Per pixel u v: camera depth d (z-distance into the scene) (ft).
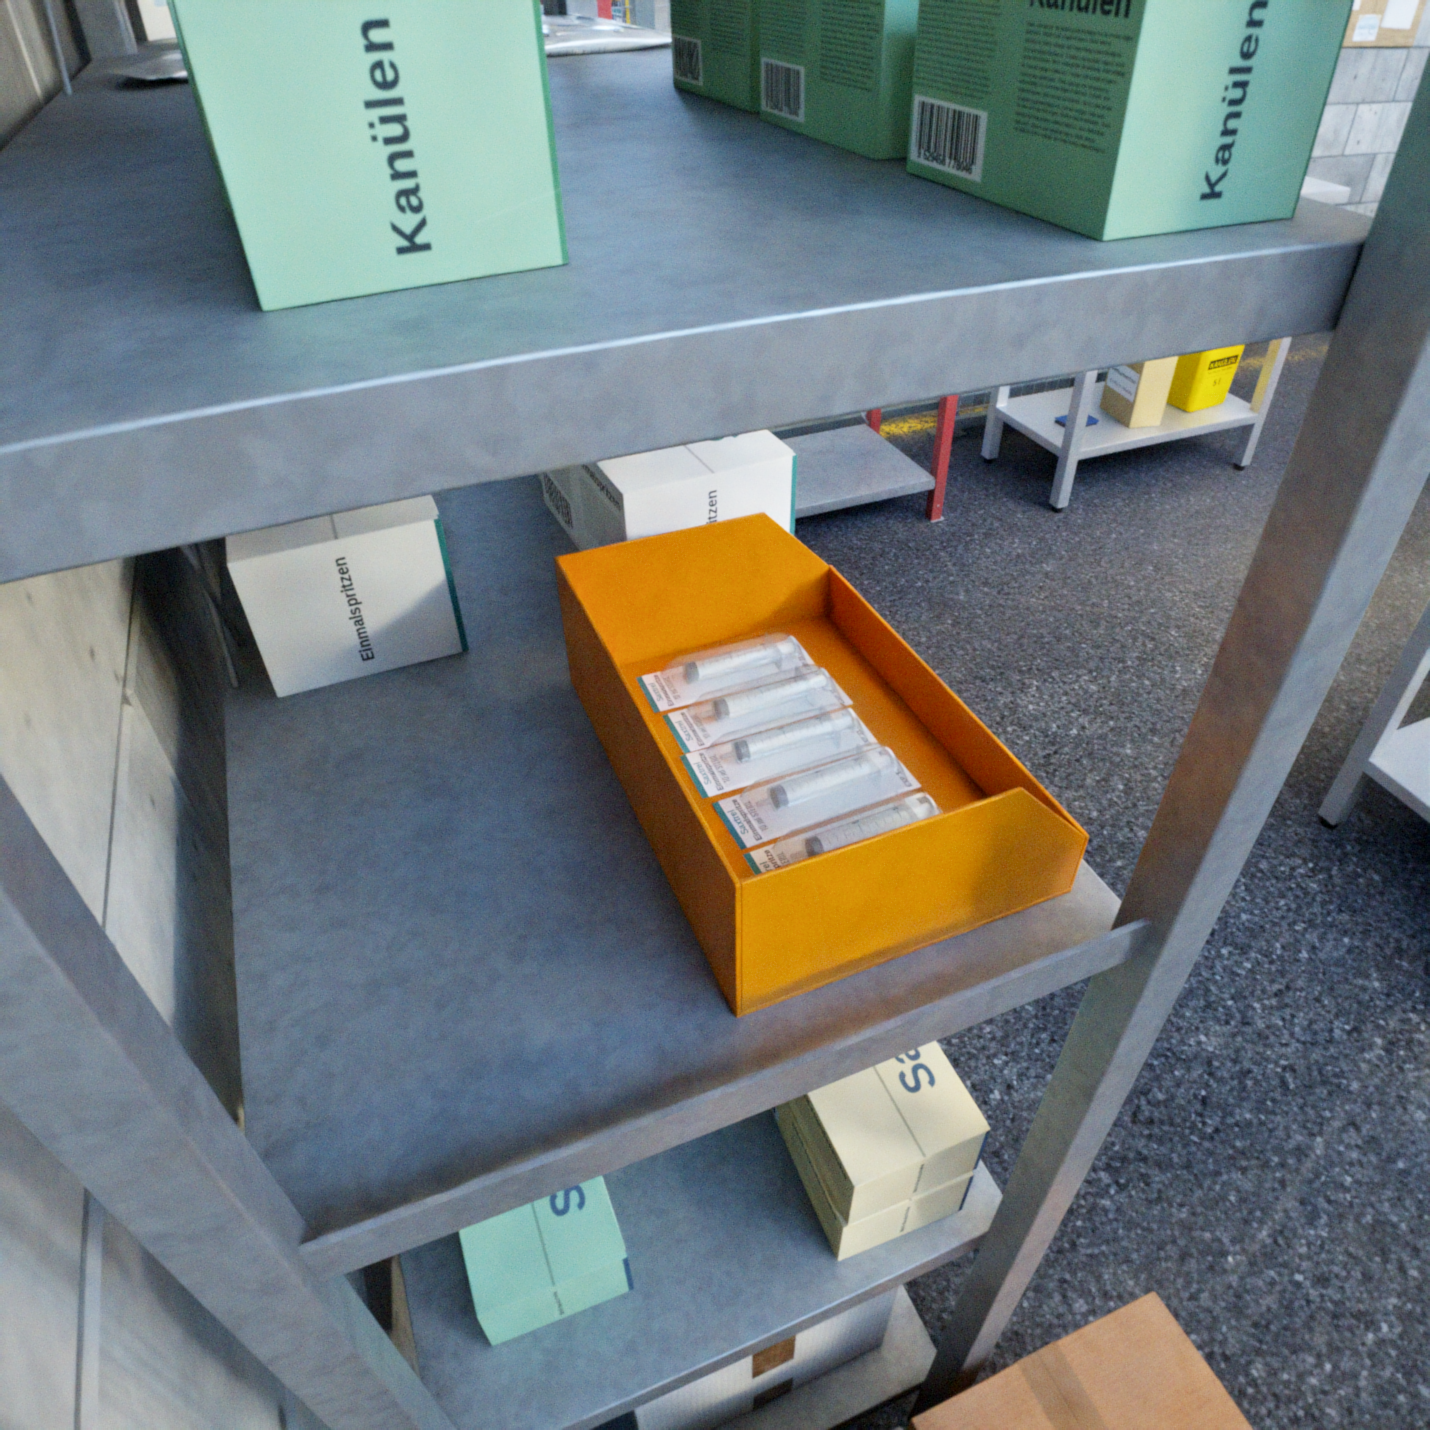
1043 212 1.065
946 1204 2.652
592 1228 2.494
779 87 1.500
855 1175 2.370
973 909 1.821
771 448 2.581
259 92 0.765
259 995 1.771
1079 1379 3.050
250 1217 1.117
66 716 1.695
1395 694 5.651
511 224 0.908
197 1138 1.016
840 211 1.107
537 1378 2.419
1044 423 9.729
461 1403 2.375
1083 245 0.995
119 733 2.037
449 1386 2.404
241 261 0.998
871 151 1.328
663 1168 2.837
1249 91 0.966
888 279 0.905
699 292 0.880
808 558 2.520
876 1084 2.555
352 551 2.282
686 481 2.453
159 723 2.313
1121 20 0.895
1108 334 0.978
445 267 0.905
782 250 0.983
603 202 1.156
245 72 0.753
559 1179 1.409
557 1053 1.680
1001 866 1.767
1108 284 0.941
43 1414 0.994
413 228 0.874
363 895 1.950
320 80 0.778
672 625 2.479
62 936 0.824
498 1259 2.435
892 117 1.298
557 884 1.968
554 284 0.906
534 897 1.943
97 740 1.828
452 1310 2.542
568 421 0.815
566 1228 2.494
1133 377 9.396
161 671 2.467
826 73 1.370
